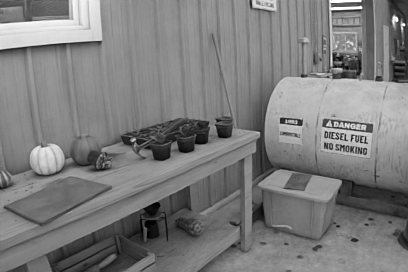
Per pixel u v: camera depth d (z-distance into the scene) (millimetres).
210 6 2519
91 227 1187
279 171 2699
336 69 2819
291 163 2954
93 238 1932
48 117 1629
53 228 1044
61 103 1678
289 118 2804
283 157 2957
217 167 1765
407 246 1996
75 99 1732
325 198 2148
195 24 2410
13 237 928
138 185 1327
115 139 1992
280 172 2688
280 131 2863
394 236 2181
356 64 14746
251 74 3064
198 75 2512
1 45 1342
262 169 3492
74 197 1186
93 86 1821
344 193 2745
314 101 2708
